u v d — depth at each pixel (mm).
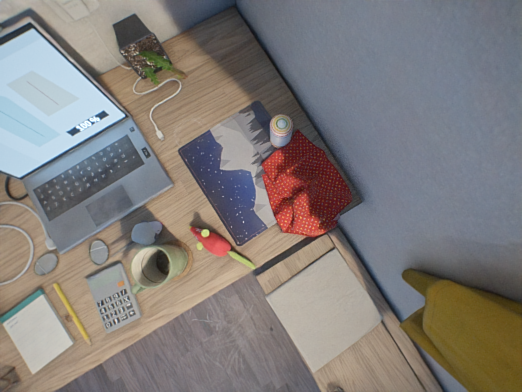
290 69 514
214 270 497
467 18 184
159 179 510
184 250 490
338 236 793
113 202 504
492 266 296
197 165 524
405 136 311
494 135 212
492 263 294
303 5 356
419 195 350
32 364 466
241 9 581
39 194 506
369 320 746
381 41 266
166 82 552
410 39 234
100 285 481
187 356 1163
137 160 515
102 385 1147
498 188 235
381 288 780
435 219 347
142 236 468
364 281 774
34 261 500
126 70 556
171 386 1146
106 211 501
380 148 374
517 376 218
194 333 1177
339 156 527
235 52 562
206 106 545
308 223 475
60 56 386
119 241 505
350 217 679
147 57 486
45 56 376
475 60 194
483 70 193
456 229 319
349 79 352
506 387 227
